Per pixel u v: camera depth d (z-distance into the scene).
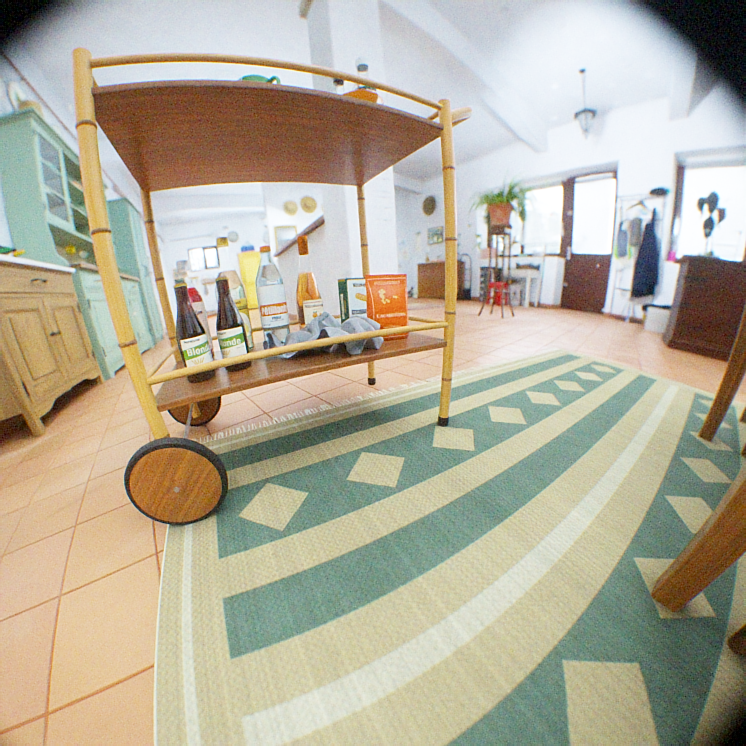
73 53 0.133
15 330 0.776
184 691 0.208
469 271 5.381
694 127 1.215
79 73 0.150
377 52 1.061
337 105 0.328
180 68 1.504
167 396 0.426
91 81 0.167
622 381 0.907
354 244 1.594
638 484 0.409
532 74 1.718
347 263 1.668
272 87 0.269
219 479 0.449
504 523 0.405
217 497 0.460
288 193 4.974
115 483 0.574
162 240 6.347
